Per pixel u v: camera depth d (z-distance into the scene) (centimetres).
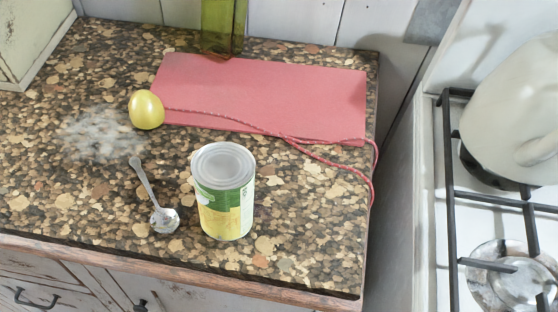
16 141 52.7
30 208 47.4
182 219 46.3
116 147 51.9
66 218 46.6
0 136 53.2
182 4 61.3
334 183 48.5
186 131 53.1
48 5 58.8
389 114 71.8
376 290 60.5
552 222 46.4
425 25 56.0
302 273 42.7
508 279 42.3
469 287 42.5
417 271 44.6
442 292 42.4
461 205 47.7
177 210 46.9
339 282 42.2
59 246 47.3
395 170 62.9
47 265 60.0
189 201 47.5
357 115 53.5
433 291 42.0
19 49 54.9
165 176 49.4
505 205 45.2
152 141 52.3
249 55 60.7
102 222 46.3
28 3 54.7
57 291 74.0
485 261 40.2
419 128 54.3
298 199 47.4
